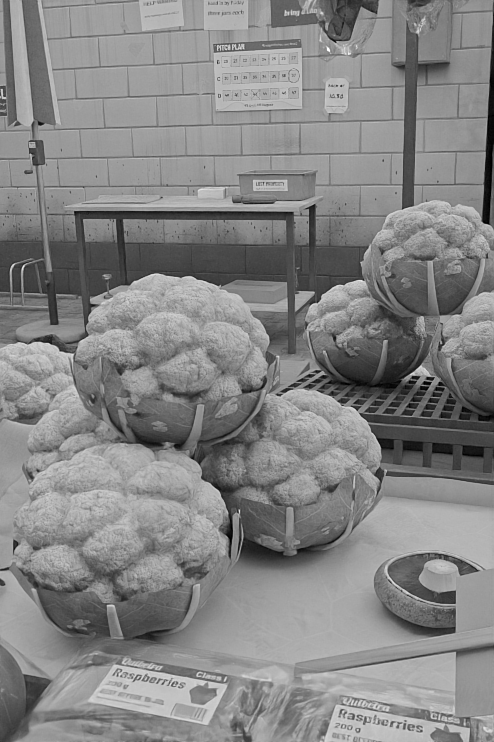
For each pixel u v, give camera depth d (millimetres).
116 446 645
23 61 4541
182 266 5969
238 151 5604
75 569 579
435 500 846
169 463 628
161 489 605
